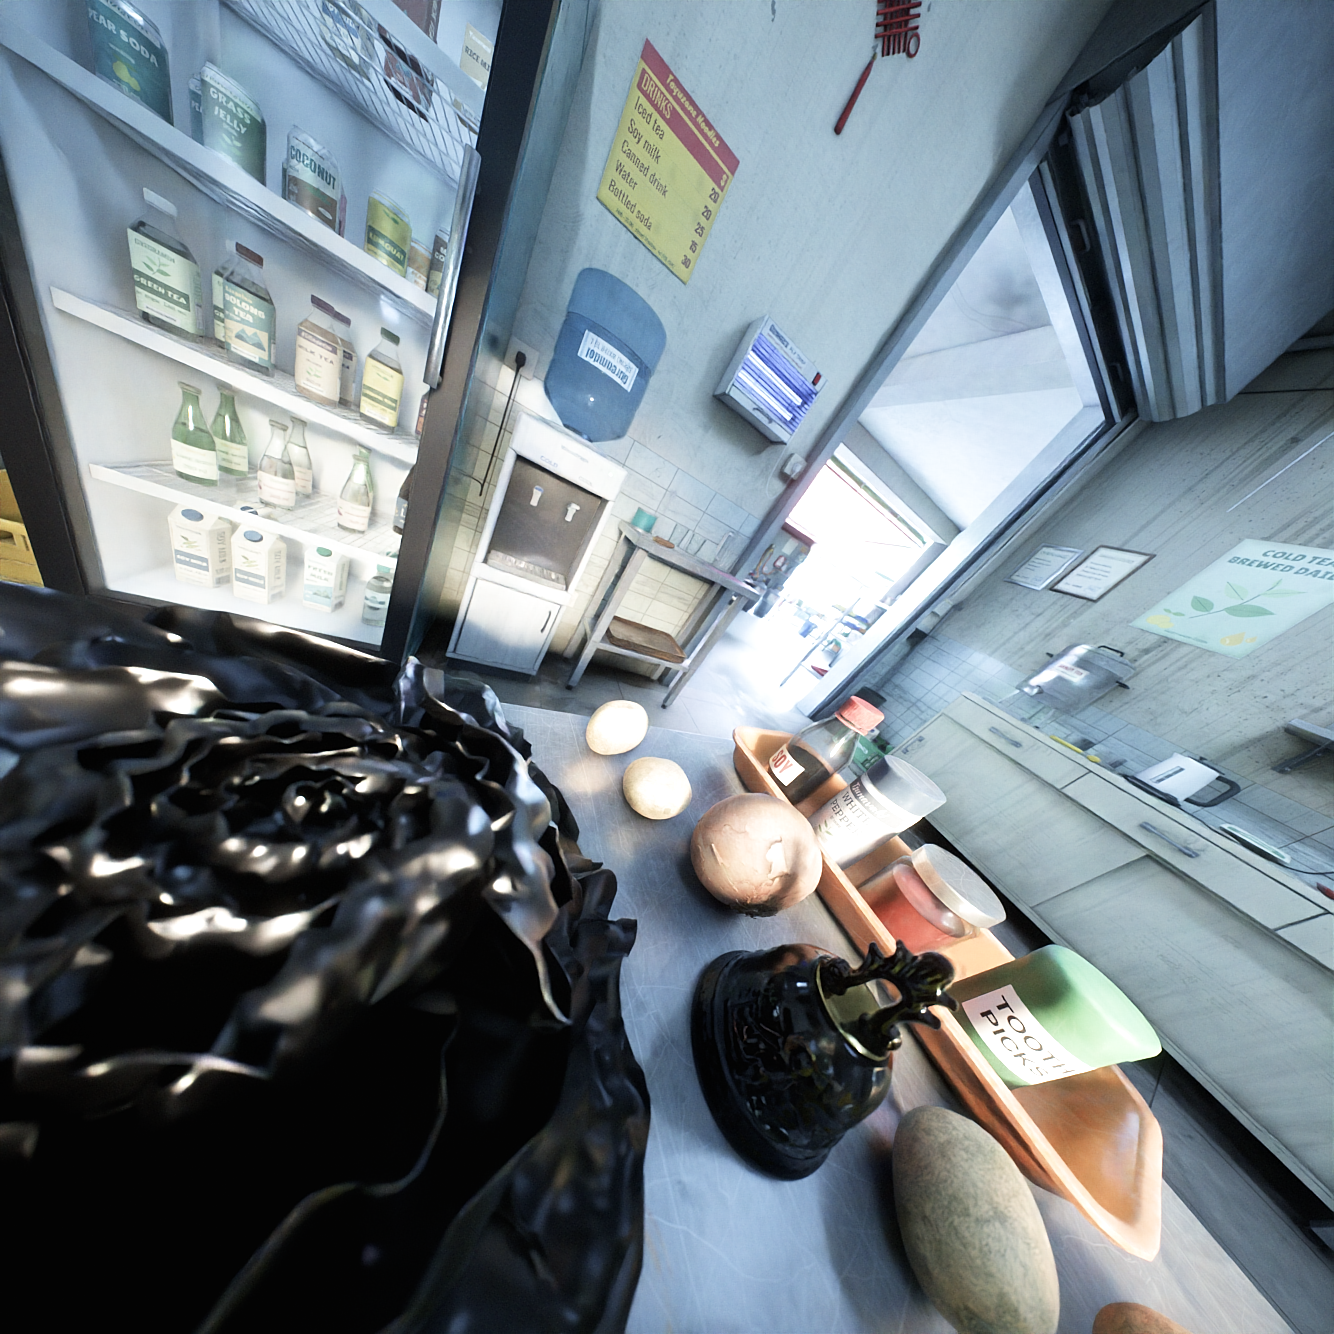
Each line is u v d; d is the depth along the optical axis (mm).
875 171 1051
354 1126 63
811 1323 104
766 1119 123
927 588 2342
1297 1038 1036
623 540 1470
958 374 2881
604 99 850
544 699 1431
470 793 100
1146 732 1675
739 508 1591
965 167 1100
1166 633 1703
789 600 8412
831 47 894
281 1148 61
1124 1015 161
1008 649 2188
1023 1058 175
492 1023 103
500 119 535
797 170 1007
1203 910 1208
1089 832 1445
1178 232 1131
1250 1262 837
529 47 506
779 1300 105
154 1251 52
